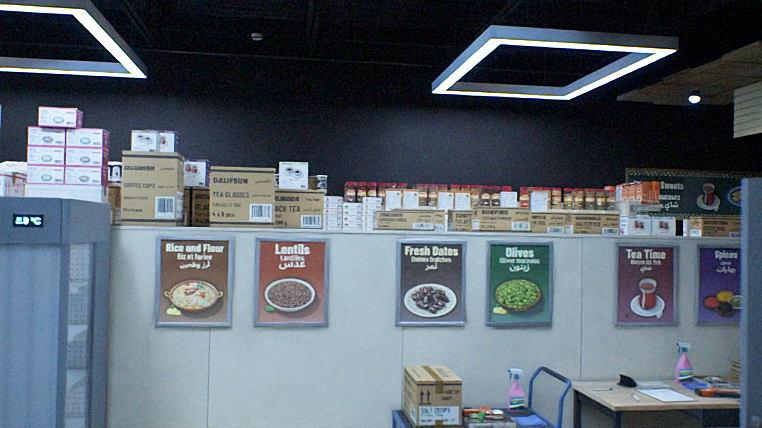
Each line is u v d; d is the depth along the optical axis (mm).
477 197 6599
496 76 7631
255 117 7231
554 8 6614
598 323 4396
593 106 7794
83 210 3408
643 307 4437
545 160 7696
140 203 4023
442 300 4241
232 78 7204
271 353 4088
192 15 7156
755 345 2502
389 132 7440
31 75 6910
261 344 4080
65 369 3179
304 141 7302
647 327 4445
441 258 4246
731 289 4532
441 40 7546
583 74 7078
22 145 6884
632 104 7865
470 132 7574
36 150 4062
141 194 4025
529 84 7686
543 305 4337
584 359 4377
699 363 4494
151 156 4038
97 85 7002
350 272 4167
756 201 2514
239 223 4219
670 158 7921
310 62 7328
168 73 7108
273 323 4081
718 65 6067
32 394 3187
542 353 4337
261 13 7095
